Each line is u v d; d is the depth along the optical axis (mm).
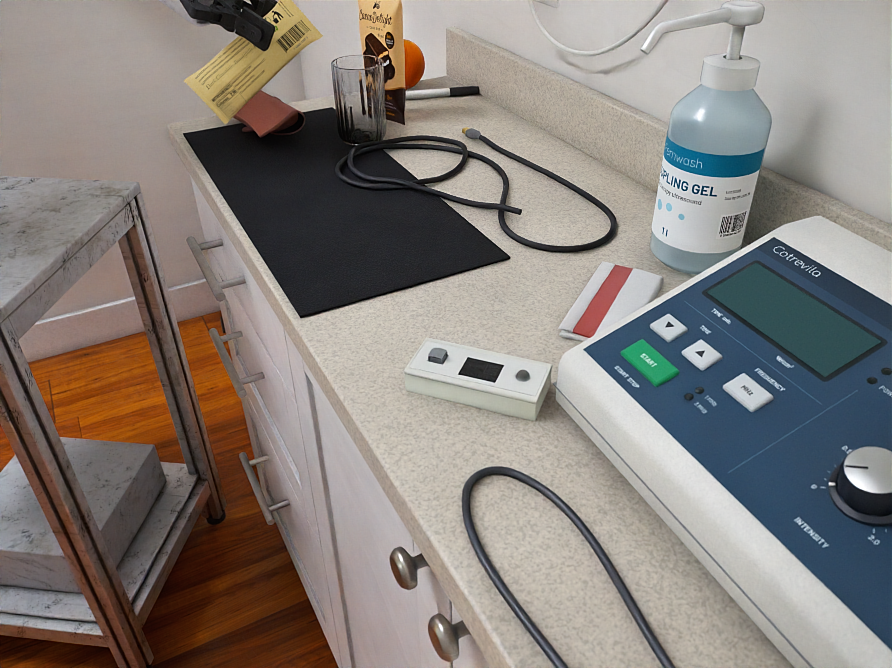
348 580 910
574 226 798
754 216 742
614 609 424
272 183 890
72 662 1329
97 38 1735
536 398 540
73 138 1819
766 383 462
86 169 1869
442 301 684
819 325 481
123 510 1320
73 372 2004
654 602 427
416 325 653
